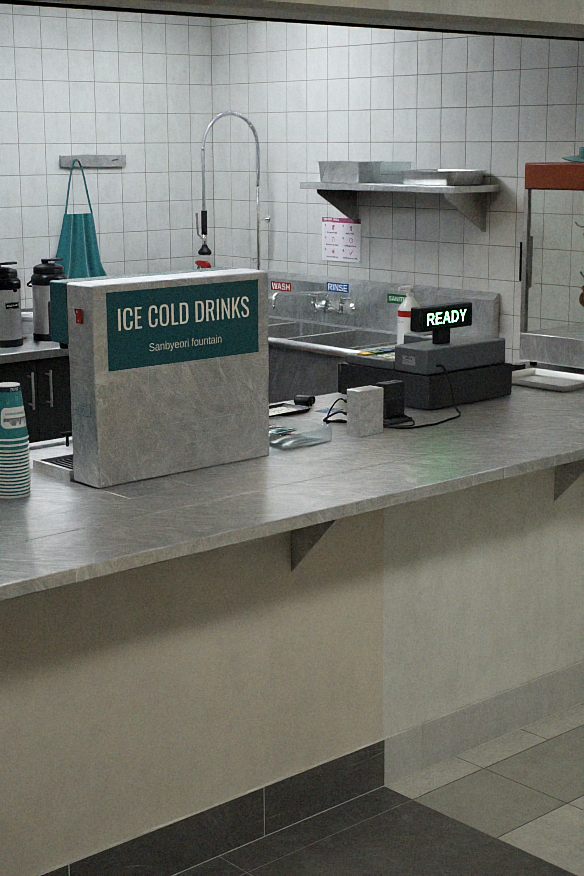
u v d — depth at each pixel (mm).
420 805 4013
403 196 6834
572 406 4759
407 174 6428
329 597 3879
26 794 3309
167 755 3577
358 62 6935
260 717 3772
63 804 3384
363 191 7029
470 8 3907
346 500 3541
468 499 4207
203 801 3681
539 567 4485
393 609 4059
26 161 7093
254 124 7564
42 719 3308
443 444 4181
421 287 6798
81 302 3612
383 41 6794
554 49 6069
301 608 3814
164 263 7744
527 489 4387
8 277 6488
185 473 3837
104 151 7386
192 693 3602
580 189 5300
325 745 3954
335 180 6849
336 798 4003
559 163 5356
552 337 5489
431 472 3832
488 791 4096
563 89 6062
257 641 3725
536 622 4517
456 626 4256
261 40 7433
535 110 6186
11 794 3281
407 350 4741
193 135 7748
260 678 3752
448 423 4488
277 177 7486
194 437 3854
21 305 7193
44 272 6685
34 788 3322
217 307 3840
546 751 4361
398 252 6909
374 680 4049
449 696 4283
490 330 6482
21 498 3579
